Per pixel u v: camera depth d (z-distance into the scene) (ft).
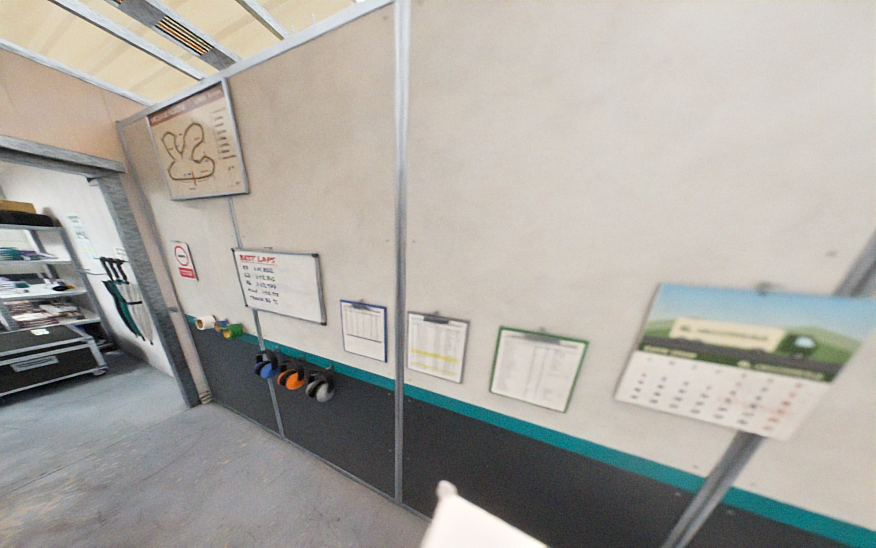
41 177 5.982
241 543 2.853
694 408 1.490
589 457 1.919
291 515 3.172
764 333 1.259
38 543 2.769
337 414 3.340
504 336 1.888
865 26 0.915
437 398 2.438
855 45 0.935
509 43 1.378
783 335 1.231
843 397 1.226
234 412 5.032
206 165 2.896
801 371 1.241
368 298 2.439
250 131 2.457
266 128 2.353
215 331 4.260
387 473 3.239
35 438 4.180
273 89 2.179
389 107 1.779
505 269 1.765
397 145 1.828
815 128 1.028
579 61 1.277
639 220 1.362
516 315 1.831
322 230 2.434
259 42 5.923
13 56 2.826
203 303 4.132
